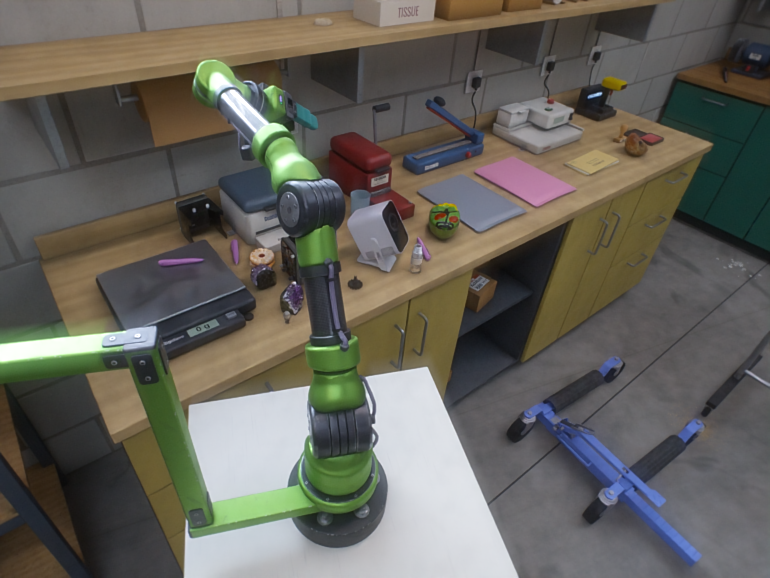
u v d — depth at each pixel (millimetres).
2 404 1395
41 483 1659
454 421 2105
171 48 1124
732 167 3095
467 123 2133
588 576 1653
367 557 795
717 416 2191
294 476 847
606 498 1724
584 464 1919
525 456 1992
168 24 1252
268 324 1211
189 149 1461
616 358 2219
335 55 1431
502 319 2231
